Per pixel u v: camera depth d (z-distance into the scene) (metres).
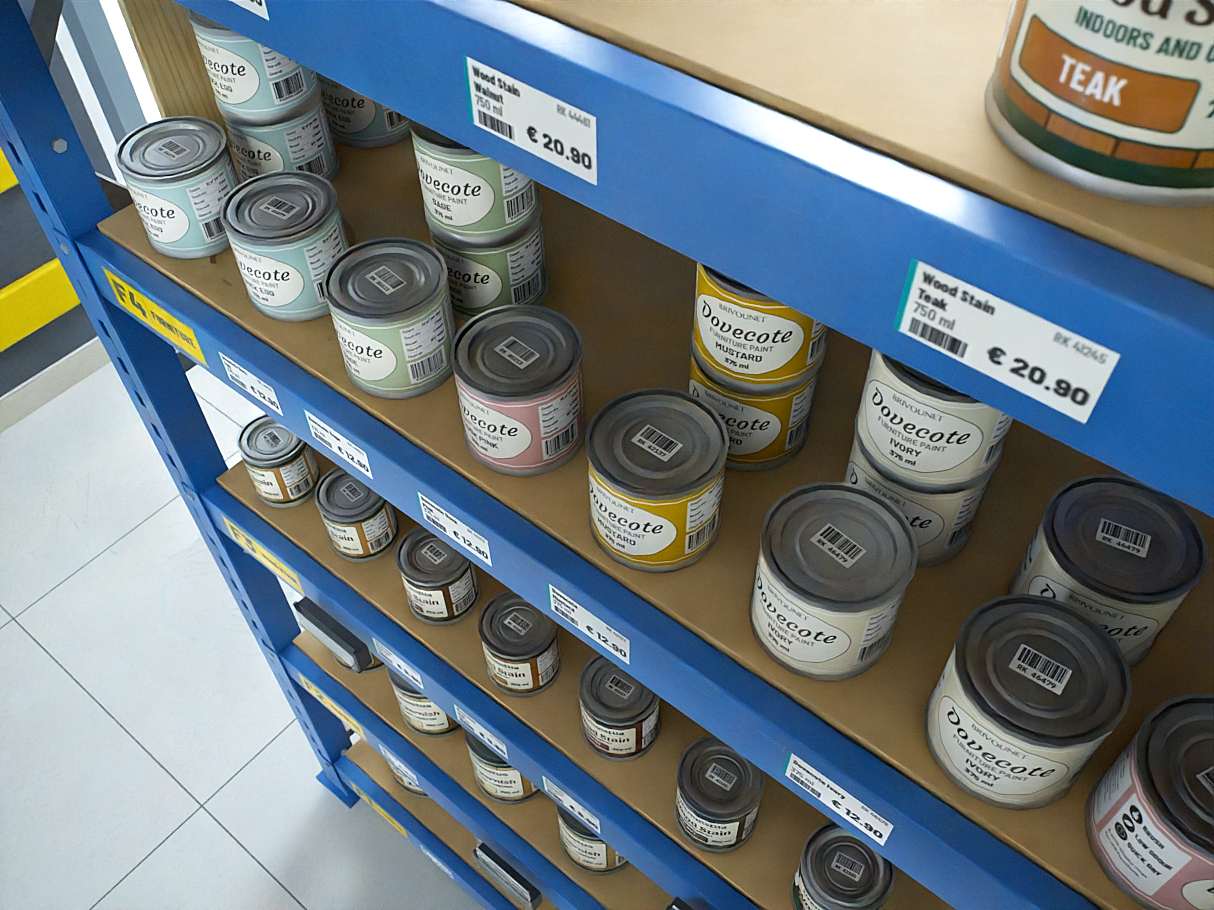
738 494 0.752
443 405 0.811
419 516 0.815
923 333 0.379
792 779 0.672
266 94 0.897
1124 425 0.348
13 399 2.428
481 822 1.343
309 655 1.495
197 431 1.182
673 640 0.683
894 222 0.358
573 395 0.736
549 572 0.721
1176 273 0.331
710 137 0.388
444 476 0.772
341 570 1.151
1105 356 0.337
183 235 0.909
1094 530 0.631
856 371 0.826
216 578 2.181
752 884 0.933
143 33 0.972
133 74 3.420
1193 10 0.299
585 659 1.077
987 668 0.576
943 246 0.351
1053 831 0.597
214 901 1.772
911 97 0.385
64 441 2.426
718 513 0.709
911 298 0.373
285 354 0.856
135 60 3.474
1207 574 0.703
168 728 1.971
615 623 0.702
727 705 0.668
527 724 1.038
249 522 1.199
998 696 0.565
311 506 1.207
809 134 0.379
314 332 0.865
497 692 1.055
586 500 0.751
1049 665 0.575
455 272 0.835
